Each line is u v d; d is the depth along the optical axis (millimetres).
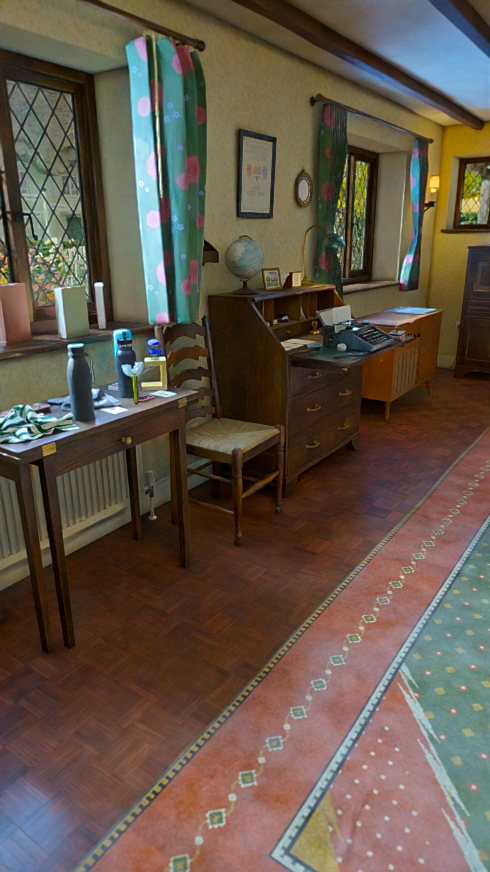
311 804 1399
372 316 4443
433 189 5130
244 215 3104
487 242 5453
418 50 3183
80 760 1525
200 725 1632
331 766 1498
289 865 1263
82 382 1843
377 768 1492
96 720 1651
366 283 4914
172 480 2684
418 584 2276
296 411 2971
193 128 2389
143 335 2668
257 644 1955
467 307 5325
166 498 3000
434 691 1743
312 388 3071
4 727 1629
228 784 1451
